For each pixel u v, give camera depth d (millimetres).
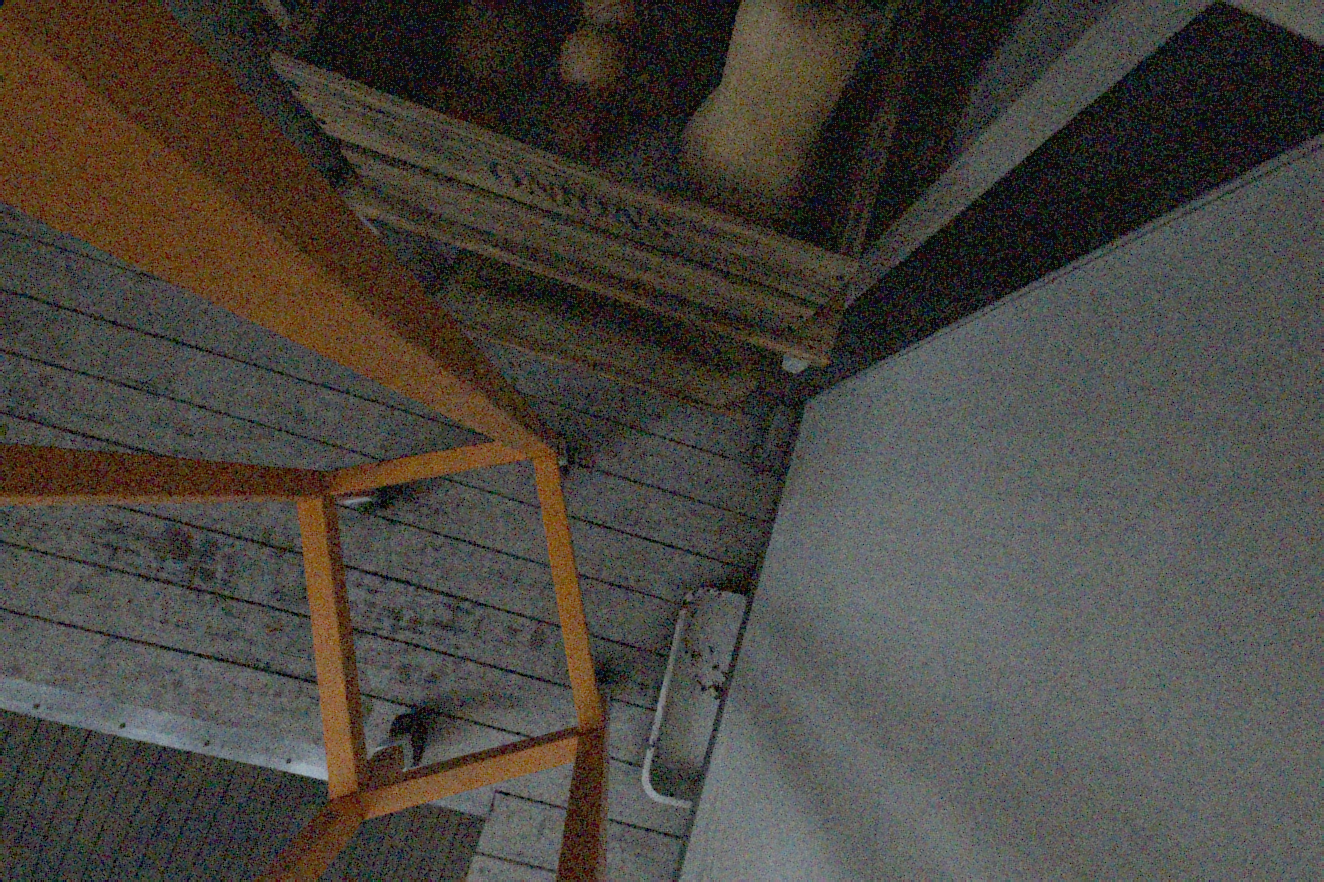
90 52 76
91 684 744
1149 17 267
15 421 770
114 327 799
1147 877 197
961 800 285
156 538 773
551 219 394
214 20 310
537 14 465
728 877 541
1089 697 235
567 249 429
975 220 879
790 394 915
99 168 87
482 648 808
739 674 699
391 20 382
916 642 361
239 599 779
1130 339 270
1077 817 226
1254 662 185
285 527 795
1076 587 256
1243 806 177
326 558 609
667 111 469
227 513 788
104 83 78
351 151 382
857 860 353
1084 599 251
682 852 697
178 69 94
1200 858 184
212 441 796
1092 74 300
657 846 806
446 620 807
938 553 367
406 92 413
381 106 313
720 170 363
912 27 364
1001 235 896
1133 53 284
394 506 816
